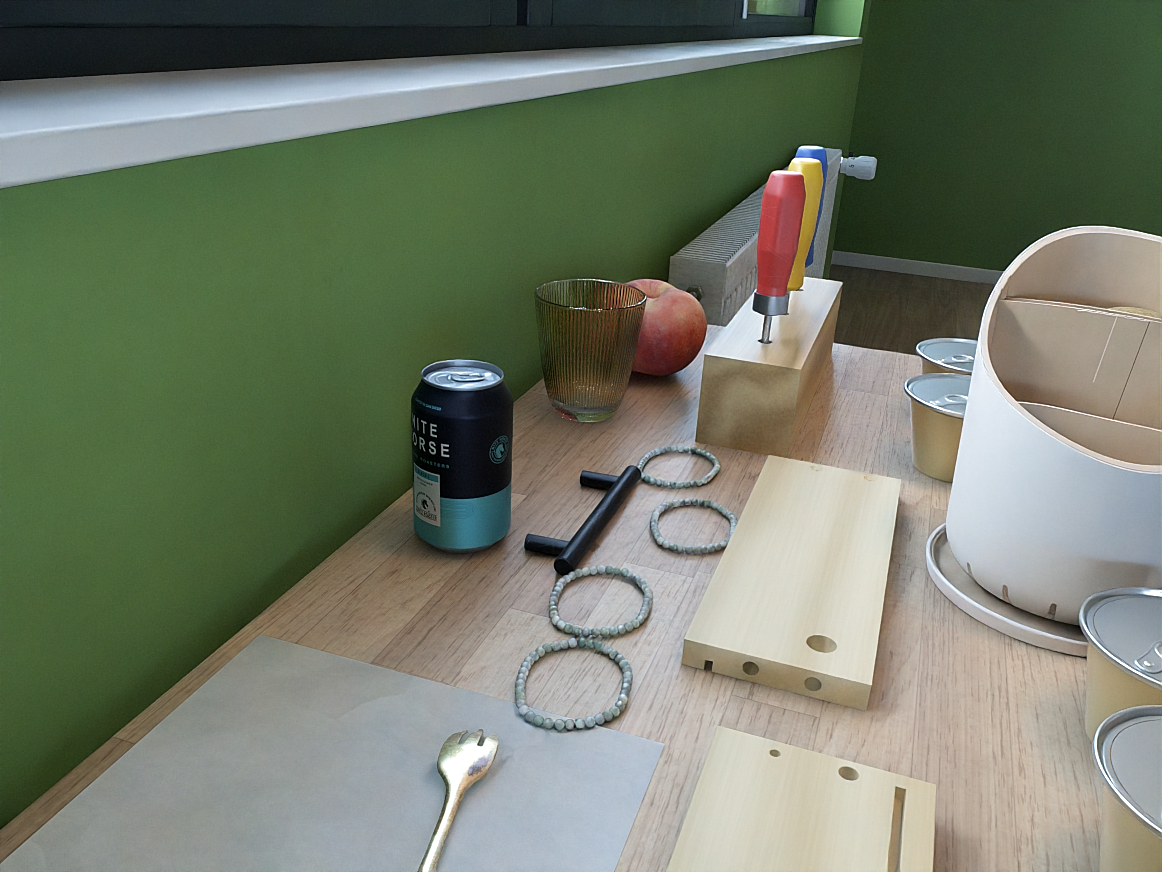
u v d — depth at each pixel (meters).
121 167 0.387
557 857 0.376
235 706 0.446
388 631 0.505
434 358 0.699
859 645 0.489
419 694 0.460
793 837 0.368
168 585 0.474
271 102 0.470
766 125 1.809
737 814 0.378
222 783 0.402
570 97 0.857
